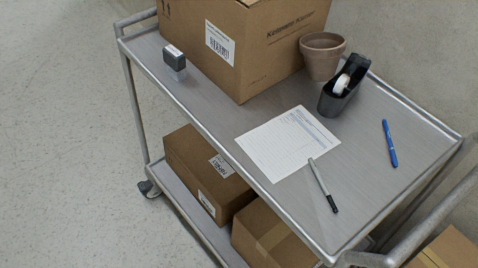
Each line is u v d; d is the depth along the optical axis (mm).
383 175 877
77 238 1609
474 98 938
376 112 999
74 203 1706
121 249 1593
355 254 672
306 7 895
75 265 1540
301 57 1037
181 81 1019
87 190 1750
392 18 1006
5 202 1686
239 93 946
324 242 767
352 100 1020
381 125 972
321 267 1389
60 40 2371
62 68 2222
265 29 841
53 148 1878
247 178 835
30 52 2286
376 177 873
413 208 1161
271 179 849
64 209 1685
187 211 1488
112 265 1550
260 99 999
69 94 2102
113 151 1891
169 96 965
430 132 969
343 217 805
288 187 840
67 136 1928
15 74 2167
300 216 799
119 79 2199
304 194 832
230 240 1428
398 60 1053
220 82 993
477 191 1059
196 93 996
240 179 1394
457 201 683
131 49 1084
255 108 978
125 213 1693
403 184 866
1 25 2420
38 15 2508
